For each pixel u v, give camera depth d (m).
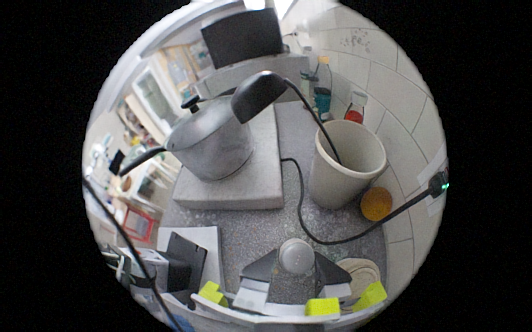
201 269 0.176
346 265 0.122
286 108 0.474
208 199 0.212
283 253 0.113
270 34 0.289
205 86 0.462
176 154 0.155
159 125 2.361
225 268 0.193
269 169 0.220
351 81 0.215
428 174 0.059
